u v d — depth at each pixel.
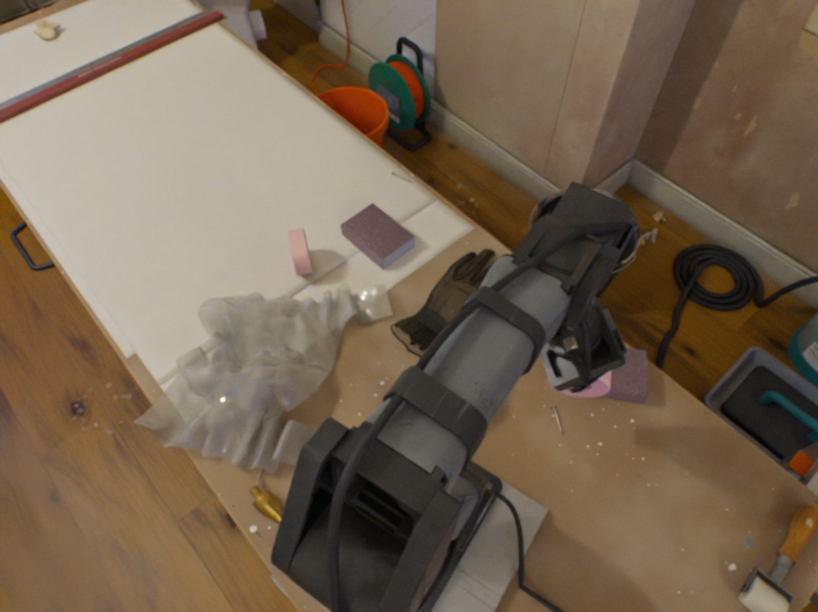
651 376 0.822
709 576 0.680
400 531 0.329
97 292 0.901
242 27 2.163
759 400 1.573
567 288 0.397
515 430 0.779
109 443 1.540
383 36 2.170
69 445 1.537
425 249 0.947
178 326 0.868
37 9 2.671
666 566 0.687
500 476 0.745
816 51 1.394
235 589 1.348
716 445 0.767
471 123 2.069
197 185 1.026
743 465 0.752
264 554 0.695
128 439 1.546
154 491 1.471
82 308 1.773
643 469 0.750
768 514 0.719
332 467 0.321
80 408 1.594
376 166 1.051
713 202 1.854
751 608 0.644
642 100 1.730
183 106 1.144
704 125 1.726
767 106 1.556
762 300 1.785
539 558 0.692
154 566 1.375
